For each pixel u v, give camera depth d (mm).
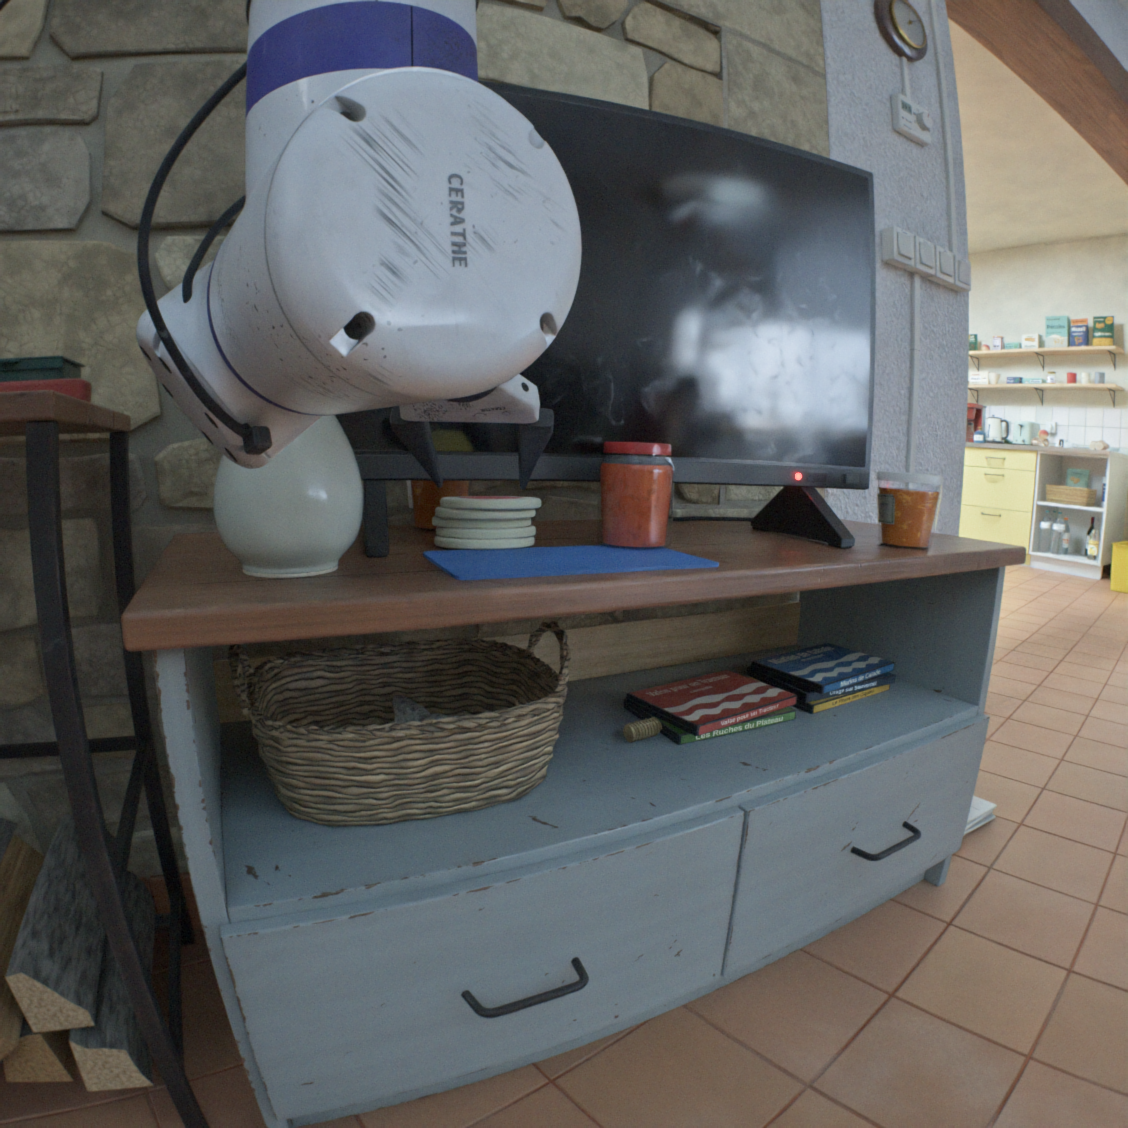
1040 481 4397
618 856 584
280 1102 456
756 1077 618
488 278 183
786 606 1210
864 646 1098
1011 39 1766
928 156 1293
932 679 977
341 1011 474
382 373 174
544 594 501
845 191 784
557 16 870
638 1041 681
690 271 734
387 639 902
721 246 741
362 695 776
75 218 622
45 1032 417
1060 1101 501
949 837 898
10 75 532
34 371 528
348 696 768
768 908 706
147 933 643
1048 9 1549
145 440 722
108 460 693
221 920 436
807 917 749
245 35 670
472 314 182
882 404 1300
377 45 173
